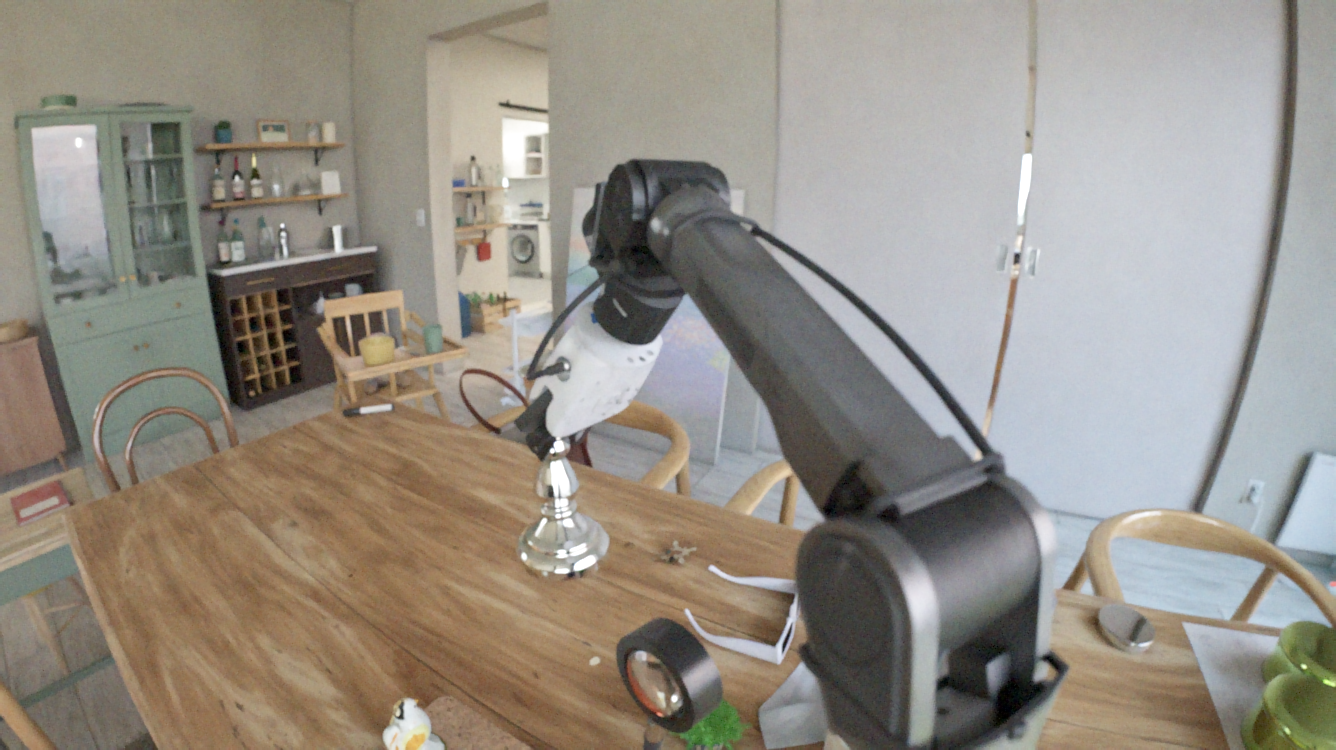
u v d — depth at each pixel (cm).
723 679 57.7
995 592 15.0
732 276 26.1
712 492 237.4
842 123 216.5
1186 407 164.5
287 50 319.2
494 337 484.8
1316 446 129.0
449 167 359.2
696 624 65.1
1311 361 127.0
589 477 104.7
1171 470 171.6
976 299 205.3
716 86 234.2
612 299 40.3
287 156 339.3
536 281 774.2
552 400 45.7
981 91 183.3
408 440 118.1
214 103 285.5
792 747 47.9
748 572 76.9
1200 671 45.0
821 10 206.8
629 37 249.1
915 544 15.2
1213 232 146.5
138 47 234.8
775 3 210.6
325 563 75.2
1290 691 31.9
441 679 56.5
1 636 110.5
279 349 322.9
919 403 228.2
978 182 193.6
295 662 55.8
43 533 92.5
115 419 236.9
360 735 47.5
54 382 227.5
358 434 120.0
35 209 186.4
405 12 324.1
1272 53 116.1
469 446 116.4
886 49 198.1
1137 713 42.6
